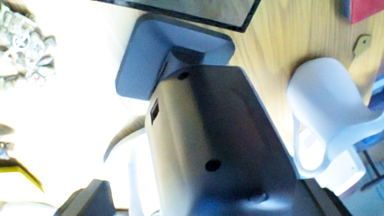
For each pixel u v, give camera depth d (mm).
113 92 243
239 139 130
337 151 225
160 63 208
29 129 256
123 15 197
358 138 222
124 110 260
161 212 144
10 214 355
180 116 149
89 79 229
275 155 131
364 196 2835
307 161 324
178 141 142
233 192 111
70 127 263
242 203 110
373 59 287
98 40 206
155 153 165
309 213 79
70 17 190
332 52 263
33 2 176
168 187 139
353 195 2912
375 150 2643
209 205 112
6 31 184
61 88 229
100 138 281
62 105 242
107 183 103
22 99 229
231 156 120
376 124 200
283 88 282
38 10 180
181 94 158
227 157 120
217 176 116
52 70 206
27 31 179
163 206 142
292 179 122
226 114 142
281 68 262
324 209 72
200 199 115
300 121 250
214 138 129
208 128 134
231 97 157
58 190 348
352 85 218
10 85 209
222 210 110
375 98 930
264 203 112
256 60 249
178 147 140
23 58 192
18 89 221
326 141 205
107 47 212
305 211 83
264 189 114
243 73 185
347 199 2909
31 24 181
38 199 326
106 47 212
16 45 194
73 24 194
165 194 141
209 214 112
